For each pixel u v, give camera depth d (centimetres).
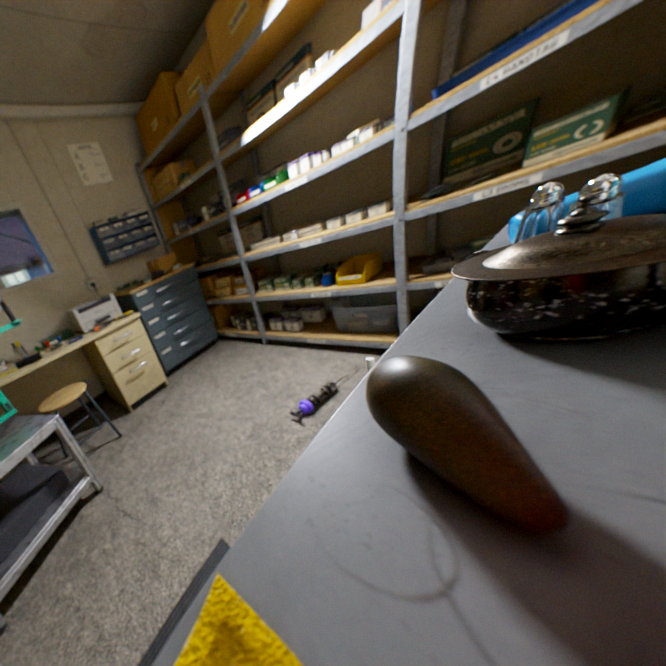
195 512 122.9
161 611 97.0
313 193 200.9
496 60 110.3
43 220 226.1
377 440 24.3
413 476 21.0
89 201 245.4
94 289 254.5
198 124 222.3
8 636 111.4
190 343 268.4
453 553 17.0
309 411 151.0
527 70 131.9
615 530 16.9
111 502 146.1
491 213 151.1
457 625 15.0
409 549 17.6
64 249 236.7
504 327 29.4
